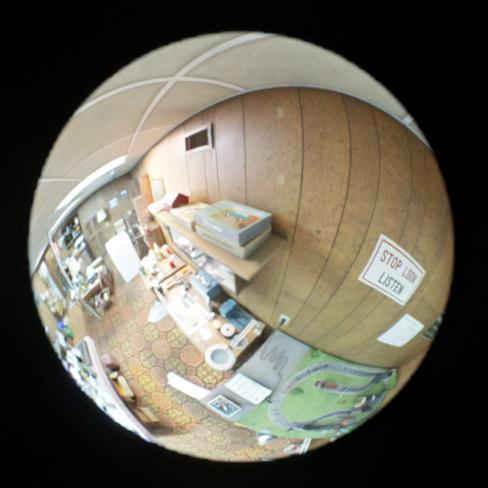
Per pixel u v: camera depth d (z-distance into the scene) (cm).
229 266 43.3
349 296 42.5
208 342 88.7
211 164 60.2
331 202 34.9
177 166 81.2
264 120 32.5
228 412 31.7
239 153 47.4
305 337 77.1
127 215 251.9
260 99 26.5
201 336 93.1
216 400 40.9
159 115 31.7
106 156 41.7
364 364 38.6
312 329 68.1
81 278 99.6
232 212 50.0
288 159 37.0
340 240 38.1
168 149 78.9
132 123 24.3
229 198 64.3
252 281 85.6
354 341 45.5
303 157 33.5
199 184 74.4
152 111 23.9
